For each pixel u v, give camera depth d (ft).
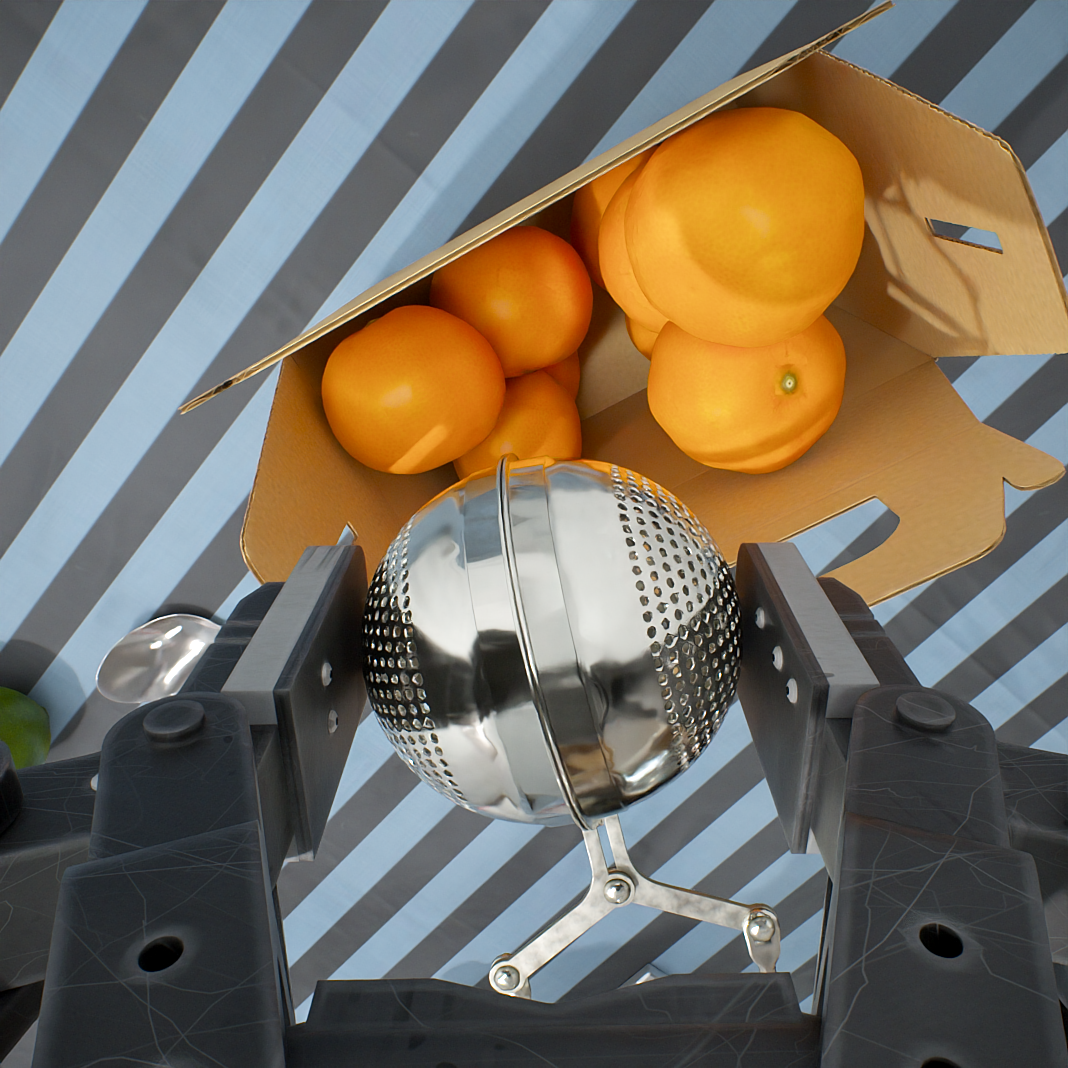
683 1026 0.178
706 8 1.243
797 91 0.966
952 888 0.184
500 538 0.327
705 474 1.007
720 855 1.827
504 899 1.865
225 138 1.299
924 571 0.605
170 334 1.406
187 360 1.422
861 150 0.857
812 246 0.662
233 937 0.172
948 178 0.679
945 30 1.257
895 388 0.945
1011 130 1.308
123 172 1.315
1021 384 1.455
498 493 0.343
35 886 0.241
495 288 0.976
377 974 1.942
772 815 1.789
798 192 0.648
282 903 1.861
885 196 0.854
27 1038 2.004
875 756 0.248
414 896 1.858
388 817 1.778
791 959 1.941
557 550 0.327
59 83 1.268
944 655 1.651
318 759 0.319
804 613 0.330
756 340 0.737
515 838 1.803
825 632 0.317
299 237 1.353
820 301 0.705
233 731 0.258
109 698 1.564
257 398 1.448
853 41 1.261
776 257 0.661
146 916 0.177
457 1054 0.171
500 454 1.095
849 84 0.797
